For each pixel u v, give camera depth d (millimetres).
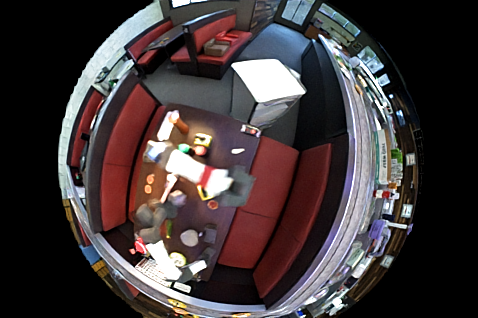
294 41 2070
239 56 1675
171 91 1459
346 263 443
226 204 254
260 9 762
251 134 735
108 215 453
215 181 264
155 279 351
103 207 406
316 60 1158
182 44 1567
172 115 511
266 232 974
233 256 914
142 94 628
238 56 1673
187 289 417
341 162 519
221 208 688
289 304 345
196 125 719
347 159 472
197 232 652
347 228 448
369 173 523
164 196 636
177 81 1486
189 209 663
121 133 566
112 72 620
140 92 592
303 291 376
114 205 561
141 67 1150
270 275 588
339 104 710
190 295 367
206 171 269
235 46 1182
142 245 404
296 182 921
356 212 468
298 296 364
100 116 314
